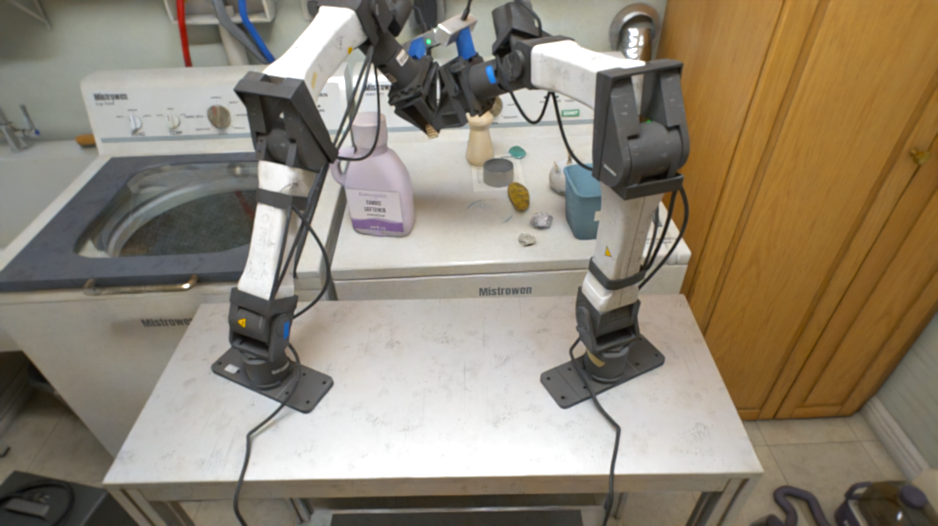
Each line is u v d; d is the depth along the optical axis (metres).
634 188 0.613
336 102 1.458
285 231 0.751
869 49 1.052
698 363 0.869
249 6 1.493
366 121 1.023
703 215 1.362
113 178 1.371
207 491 0.755
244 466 0.742
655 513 1.630
